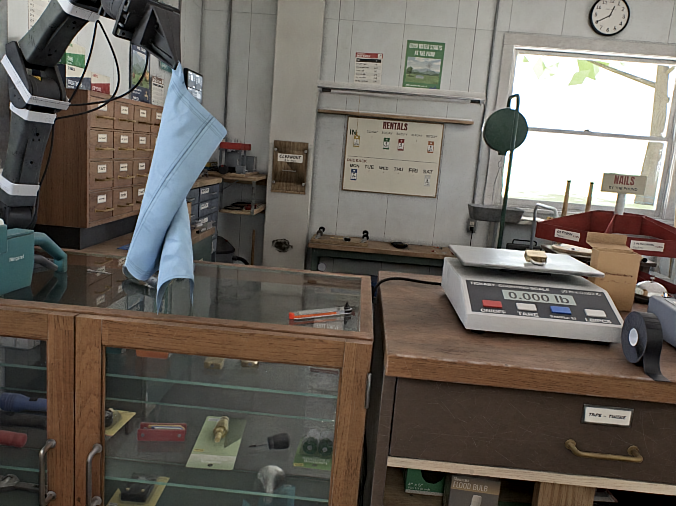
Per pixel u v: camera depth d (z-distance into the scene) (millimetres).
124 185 2629
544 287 1107
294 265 4821
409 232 4883
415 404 949
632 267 1290
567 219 3020
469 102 4306
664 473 946
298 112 4608
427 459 969
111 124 2440
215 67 4739
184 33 4292
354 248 4496
